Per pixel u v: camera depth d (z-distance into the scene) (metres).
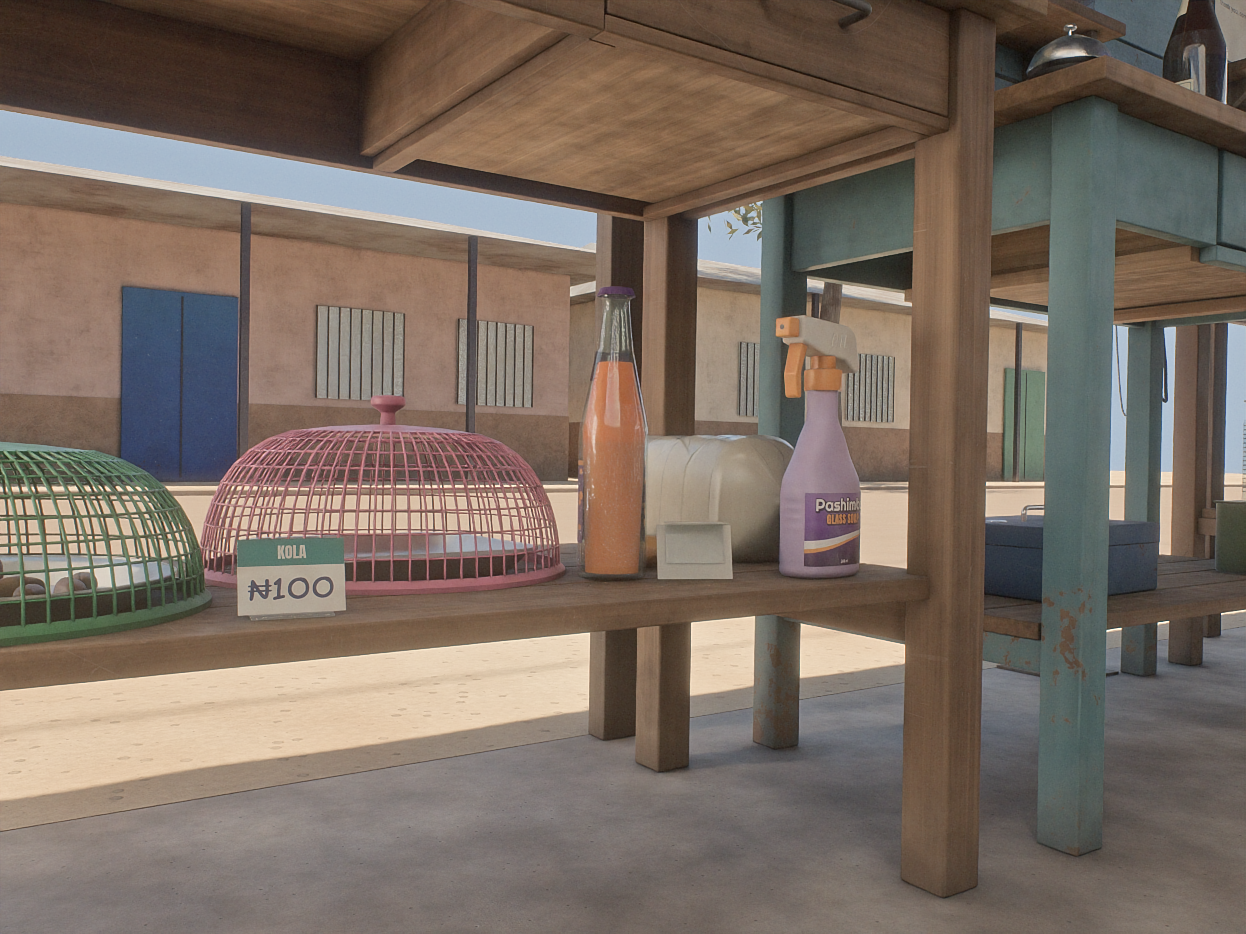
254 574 0.631
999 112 1.052
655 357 1.258
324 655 0.610
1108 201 1.012
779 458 1.004
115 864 0.950
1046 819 1.030
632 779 1.223
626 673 1.403
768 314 1.371
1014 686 1.762
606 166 1.073
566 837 1.035
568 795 1.162
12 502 0.557
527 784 1.198
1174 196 1.103
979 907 0.889
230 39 0.973
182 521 0.727
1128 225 1.064
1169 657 1.997
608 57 0.778
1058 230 1.024
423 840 1.021
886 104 0.856
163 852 0.980
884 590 0.884
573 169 1.087
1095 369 1.005
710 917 0.861
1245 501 1.560
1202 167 1.135
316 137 1.021
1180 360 1.983
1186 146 1.115
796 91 0.809
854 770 1.273
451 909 0.868
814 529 0.878
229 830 1.039
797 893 0.911
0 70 0.870
